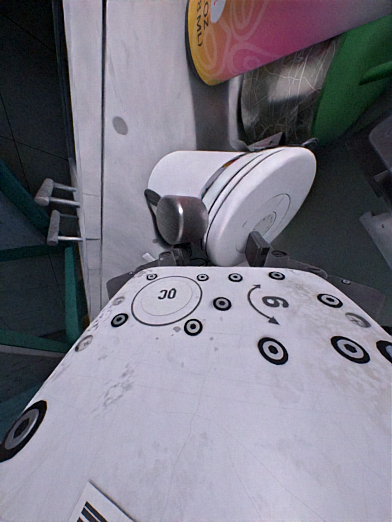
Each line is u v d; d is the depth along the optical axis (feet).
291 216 0.466
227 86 0.466
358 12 0.195
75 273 2.363
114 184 0.496
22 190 1.983
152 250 0.849
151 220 0.689
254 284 0.169
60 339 5.141
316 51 0.325
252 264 0.345
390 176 0.239
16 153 1.959
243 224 0.327
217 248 0.344
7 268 2.919
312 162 0.290
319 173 0.950
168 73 0.377
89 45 0.295
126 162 0.469
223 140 0.591
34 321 4.357
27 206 2.106
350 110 0.423
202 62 0.357
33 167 2.131
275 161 0.236
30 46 1.515
